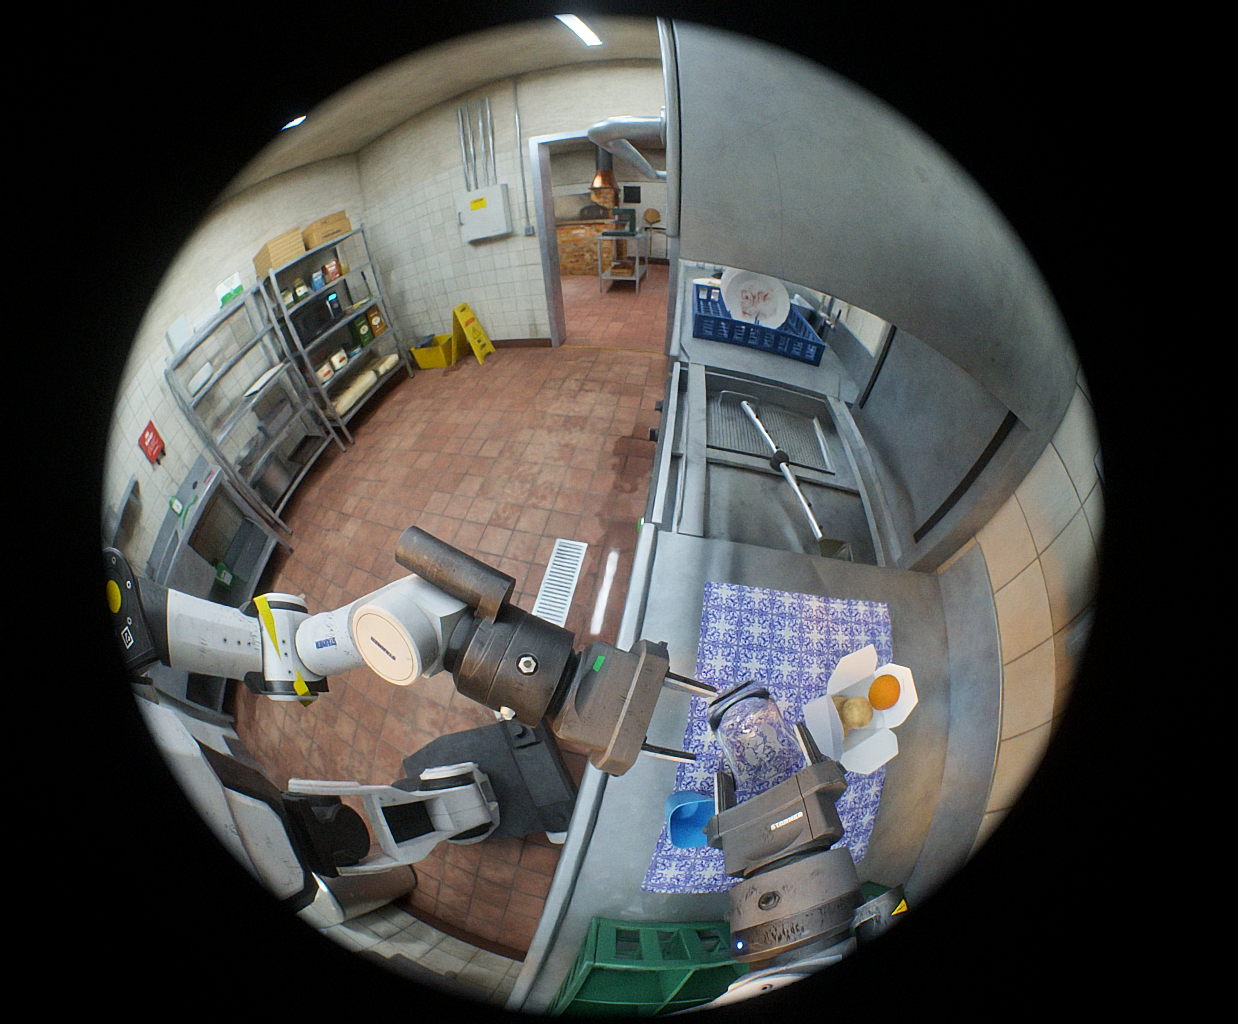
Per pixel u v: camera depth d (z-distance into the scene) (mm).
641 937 131
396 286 2295
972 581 325
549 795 783
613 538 1583
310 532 1673
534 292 2346
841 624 431
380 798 286
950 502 363
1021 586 179
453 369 2724
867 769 201
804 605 460
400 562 217
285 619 230
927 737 260
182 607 92
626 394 2272
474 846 731
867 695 304
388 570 1504
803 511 693
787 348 928
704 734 363
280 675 193
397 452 2060
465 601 219
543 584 1455
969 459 305
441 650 204
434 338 2758
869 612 434
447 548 224
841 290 185
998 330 90
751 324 903
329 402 1805
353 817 219
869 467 636
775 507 703
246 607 194
